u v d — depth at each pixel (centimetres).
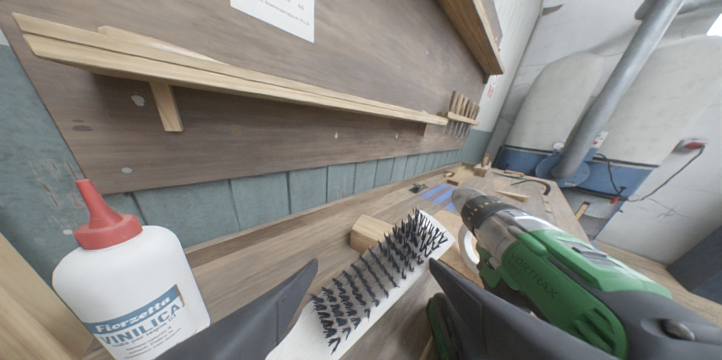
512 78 215.8
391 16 49.6
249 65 31.1
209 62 20.5
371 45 48.2
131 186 26.3
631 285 8.3
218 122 30.8
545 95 172.4
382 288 12.4
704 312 119.8
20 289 20.4
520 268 12.0
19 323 20.4
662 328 7.1
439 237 14.9
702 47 115.9
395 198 74.6
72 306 12.0
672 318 7.0
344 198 60.4
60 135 21.8
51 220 23.4
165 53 18.1
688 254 148.8
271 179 43.0
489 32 79.1
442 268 11.4
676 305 7.5
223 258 36.2
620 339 7.3
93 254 12.5
